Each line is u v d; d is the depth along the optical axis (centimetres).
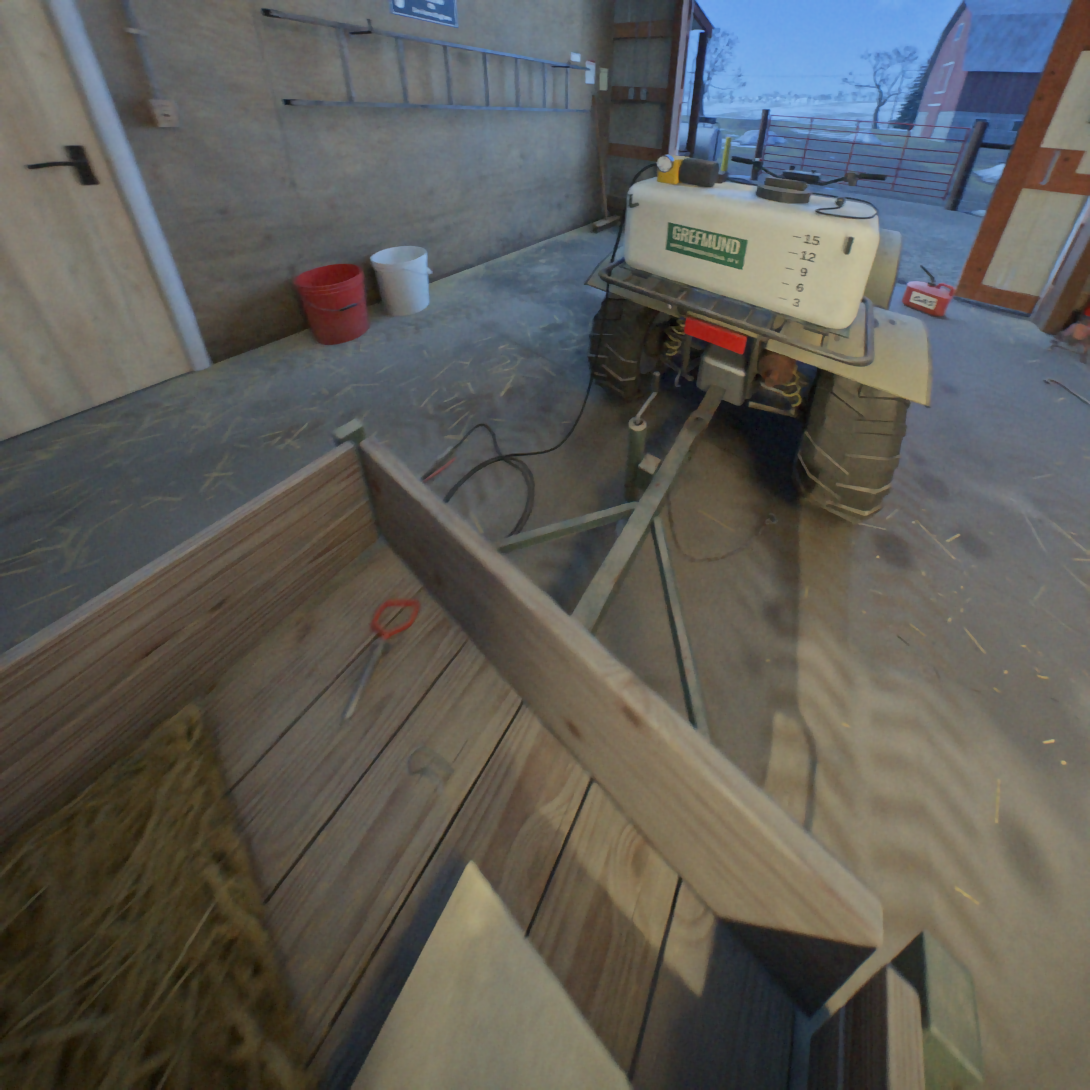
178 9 154.3
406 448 151.1
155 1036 35.9
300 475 68.3
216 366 187.6
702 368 153.4
